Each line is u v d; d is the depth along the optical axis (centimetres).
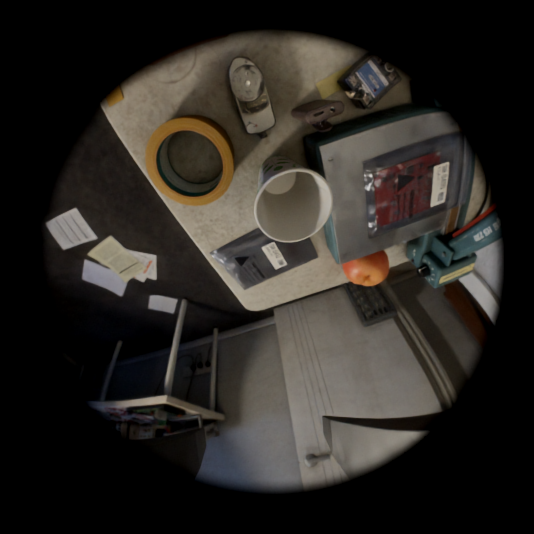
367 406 102.4
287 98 22.3
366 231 29.2
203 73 19.5
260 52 18.8
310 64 20.0
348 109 23.6
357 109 23.7
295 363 133.8
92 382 193.9
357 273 34.6
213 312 166.1
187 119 18.7
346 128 21.4
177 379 167.6
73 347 182.5
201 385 157.1
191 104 21.4
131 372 188.5
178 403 98.6
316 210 23.0
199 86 20.3
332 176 23.2
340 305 152.4
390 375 108.9
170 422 121.9
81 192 90.2
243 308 167.5
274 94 21.9
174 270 131.9
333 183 23.8
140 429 122.8
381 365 114.5
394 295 147.2
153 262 124.7
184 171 26.3
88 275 124.7
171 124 18.7
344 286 156.0
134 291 139.8
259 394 138.6
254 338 172.3
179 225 111.4
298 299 168.9
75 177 84.8
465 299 114.1
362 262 33.7
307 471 88.9
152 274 131.1
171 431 118.0
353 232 29.0
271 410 128.5
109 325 162.6
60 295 133.0
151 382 173.2
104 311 150.1
